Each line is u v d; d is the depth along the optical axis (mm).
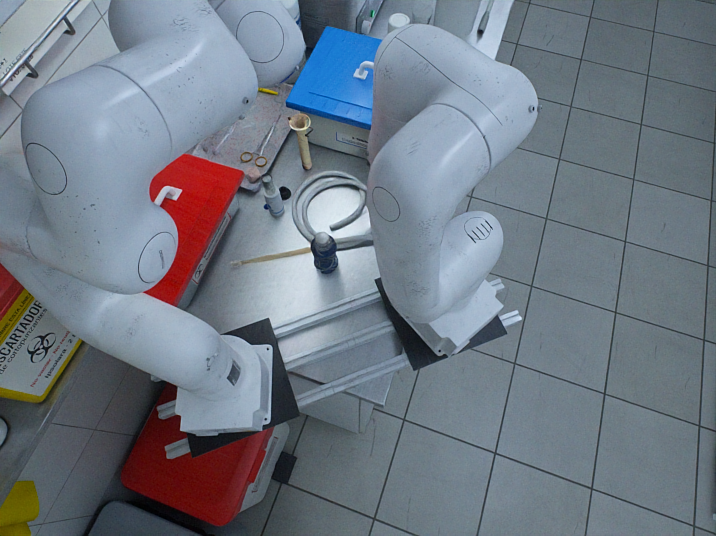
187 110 326
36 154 273
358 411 975
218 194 824
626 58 2313
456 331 709
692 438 1586
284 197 923
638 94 2217
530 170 2039
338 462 1558
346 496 1516
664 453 1567
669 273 1836
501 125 372
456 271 527
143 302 518
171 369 494
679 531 1473
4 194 336
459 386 1659
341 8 954
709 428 1600
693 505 1503
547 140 2106
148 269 347
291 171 953
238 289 847
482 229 545
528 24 2413
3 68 513
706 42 2357
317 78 880
